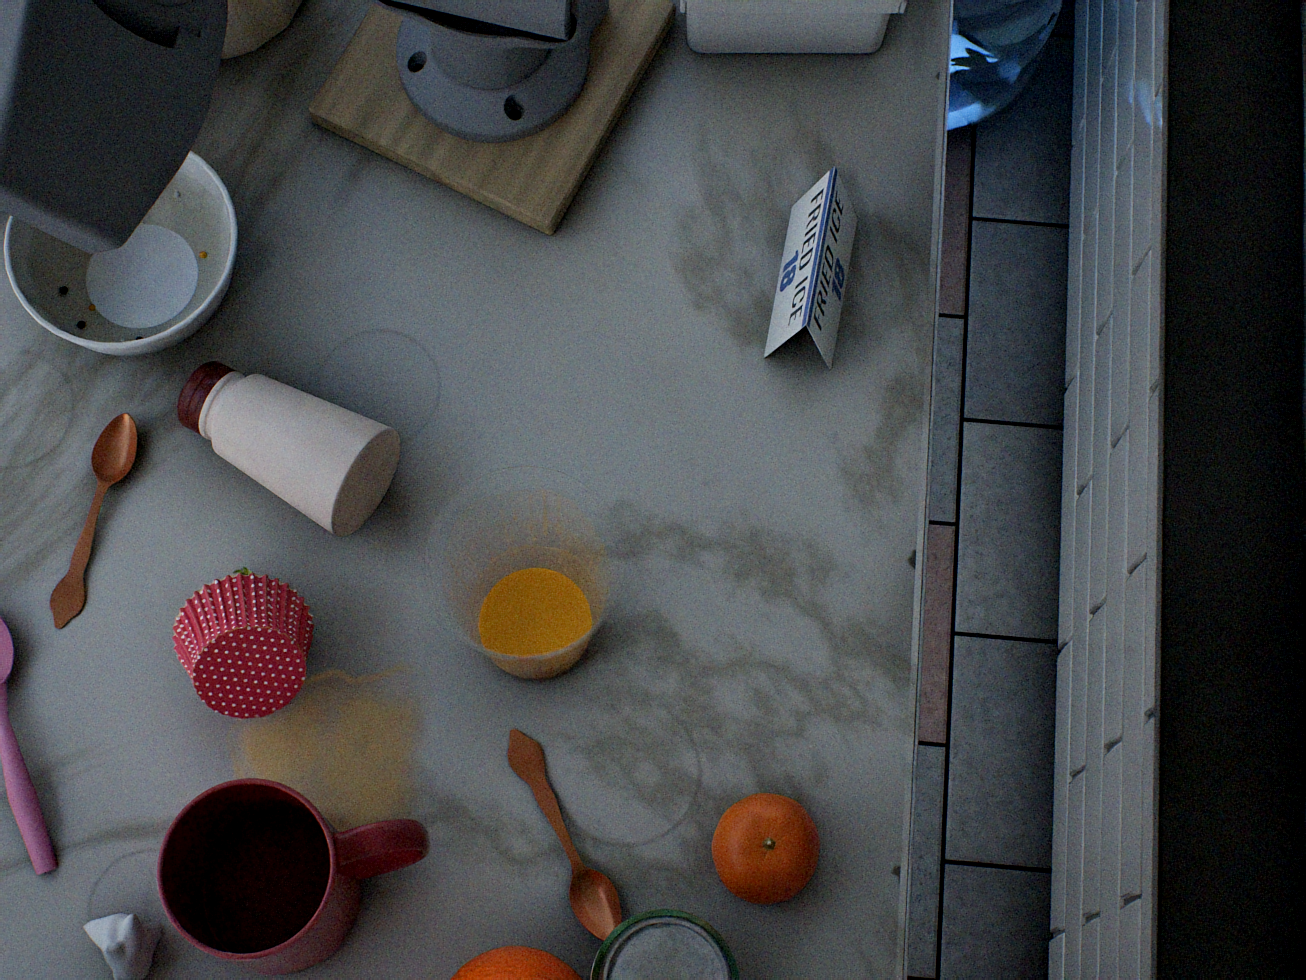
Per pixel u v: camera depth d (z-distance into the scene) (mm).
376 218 1130
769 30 1133
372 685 1054
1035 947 1745
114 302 1104
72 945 1016
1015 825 1775
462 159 1123
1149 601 1483
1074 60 1981
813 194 1101
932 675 1813
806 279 1072
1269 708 1332
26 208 712
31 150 701
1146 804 1440
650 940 907
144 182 734
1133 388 1597
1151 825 1421
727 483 1087
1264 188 1440
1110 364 1693
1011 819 1776
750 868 993
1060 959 1689
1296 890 1299
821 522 1081
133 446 1085
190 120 743
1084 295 1829
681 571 1073
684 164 1141
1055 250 1931
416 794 1038
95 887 1024
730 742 1047
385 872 1011
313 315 1113
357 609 1066
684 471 1089
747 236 1128
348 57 1140
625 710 1051
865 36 1139
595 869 1028
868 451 1093
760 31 1134
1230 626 1348
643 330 1112
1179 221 1432
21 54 690
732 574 1073
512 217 1128
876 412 1099
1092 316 1784
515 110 1124
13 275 1055
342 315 1113
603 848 1031
